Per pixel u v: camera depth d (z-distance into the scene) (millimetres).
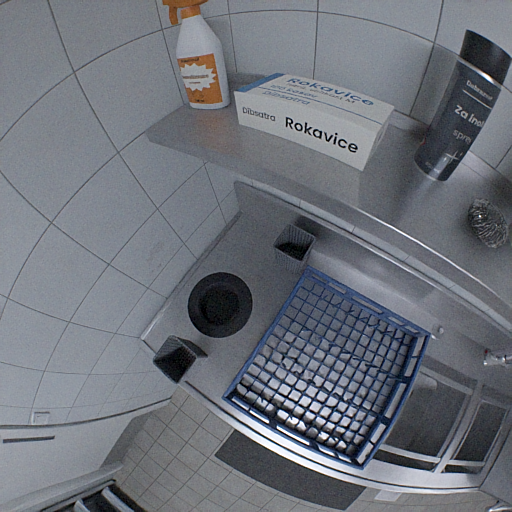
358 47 229
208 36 219
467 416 429
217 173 665
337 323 674
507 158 191
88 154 281
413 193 227
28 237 224
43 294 285
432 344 604
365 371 591
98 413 552
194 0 154
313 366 613
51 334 320
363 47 224
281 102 231
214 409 545
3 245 170
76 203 303
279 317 601
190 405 1227
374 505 690
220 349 649
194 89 309
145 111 337
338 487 858
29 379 240
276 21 245
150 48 248
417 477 345
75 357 409
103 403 575
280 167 250
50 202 248
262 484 920
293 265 696
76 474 390
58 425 322
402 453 425
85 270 381
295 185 245
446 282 530
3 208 154
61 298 335
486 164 228
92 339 461
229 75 393
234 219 876
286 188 259
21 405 185
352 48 236
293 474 955
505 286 160
